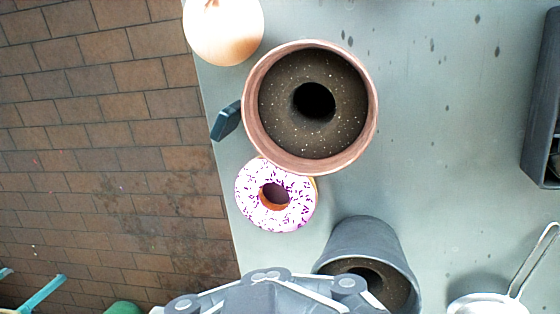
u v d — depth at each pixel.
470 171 0.348
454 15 0.296
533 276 0.378
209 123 0.408
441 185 0.363
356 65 0.242
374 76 0.335
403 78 0.328
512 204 0.351
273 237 0.455
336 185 0.397
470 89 0.317
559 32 0.256
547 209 0.343
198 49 0.303
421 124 0.342
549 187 0.291
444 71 0.316
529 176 0.309
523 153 0.321
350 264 0.342
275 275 0.146
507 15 0.286
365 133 0.277
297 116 0.316
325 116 0.329
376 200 0.391
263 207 0.404
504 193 0.348
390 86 0.335
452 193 0.363
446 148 0.345
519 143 0.325
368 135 0.267
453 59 0.310
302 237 0.442
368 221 0.383
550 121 0.271
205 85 0.388
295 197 0.380
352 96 0.272
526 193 0.342
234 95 0.383
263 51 0.354
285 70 0.278
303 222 0.394
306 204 0.380
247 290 0.089
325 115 0.332
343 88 0.271
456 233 0.381
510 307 0.371
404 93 0.334
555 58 0.262
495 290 0.398
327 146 0.296
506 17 0.286
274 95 0.289
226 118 0.336
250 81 0.274
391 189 0.380
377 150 0.365
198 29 0.287
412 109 0.338
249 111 0.294
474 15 0.292
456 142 0.340
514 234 0.364
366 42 0.324
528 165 0.311
